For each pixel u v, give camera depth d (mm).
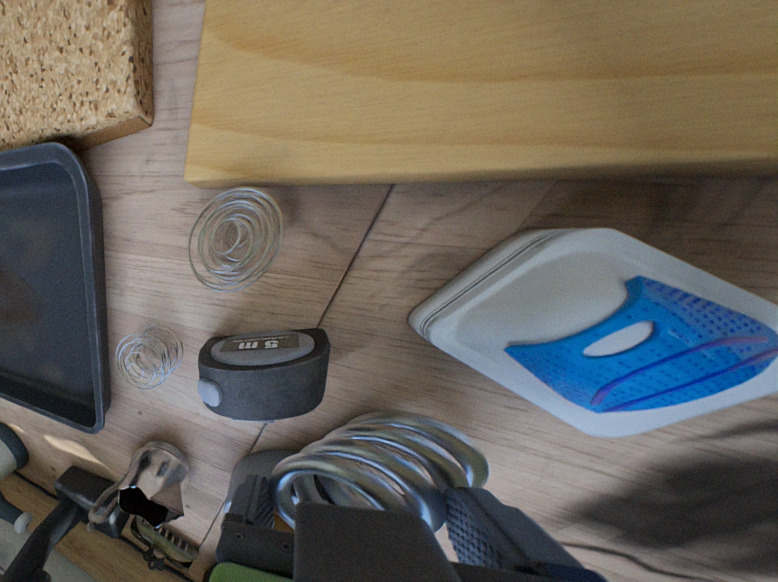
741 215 83
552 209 98
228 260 159
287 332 147
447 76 80
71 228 197
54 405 298
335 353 155
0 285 269
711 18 61
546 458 133
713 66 63
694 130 67
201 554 341
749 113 64
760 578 117
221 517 283
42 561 299
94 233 173
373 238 124
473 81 79
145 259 184
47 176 174
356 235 127
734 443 104
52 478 459
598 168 78
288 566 88
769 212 80
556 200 97
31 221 212
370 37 83
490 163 84
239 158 113
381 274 129
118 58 117
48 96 138
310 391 122
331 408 172
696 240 88
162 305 195
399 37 81
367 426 141
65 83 132
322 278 141
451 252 115
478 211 106
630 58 67
